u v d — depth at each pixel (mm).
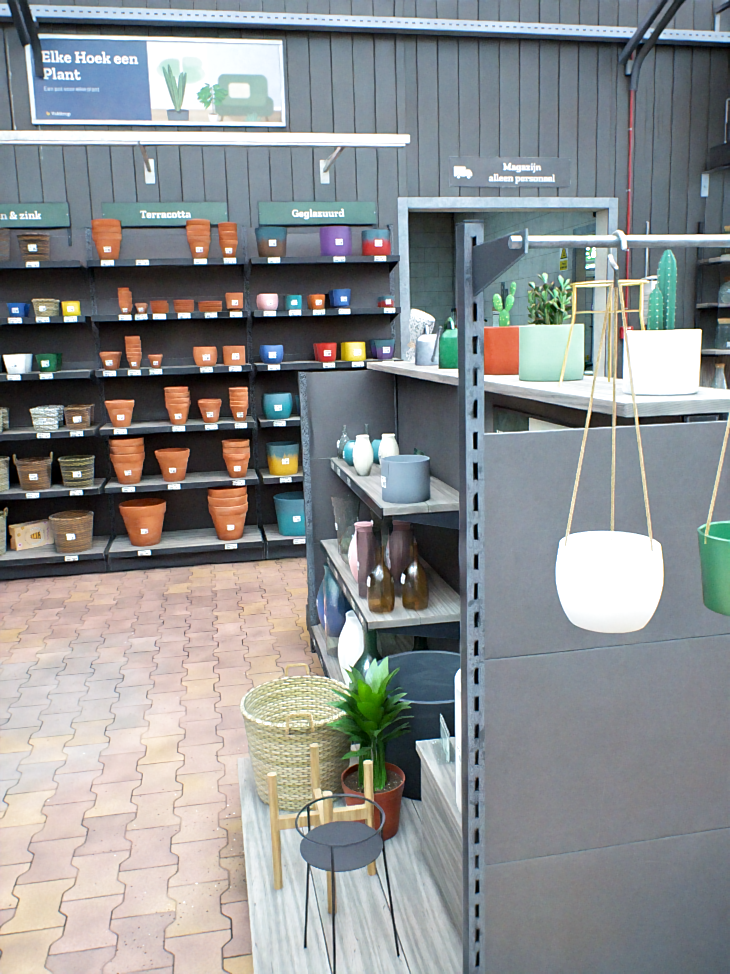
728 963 1629
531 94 5763
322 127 5545
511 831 1479
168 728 3171
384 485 2686
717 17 5898
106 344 5487
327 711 2536
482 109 5720
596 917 1548
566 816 1495
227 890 2228
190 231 5178
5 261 4971
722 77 5997
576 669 1445
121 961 1980
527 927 1523
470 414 1316
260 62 5394
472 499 1343
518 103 5759
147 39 5238
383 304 5482
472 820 1450
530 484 1366
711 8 5891
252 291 5601
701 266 6153
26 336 5386
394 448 3188
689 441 1407
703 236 1123
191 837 2471
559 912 1531
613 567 1120
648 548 1208
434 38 5576
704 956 1614
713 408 1449
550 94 5788
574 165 5910
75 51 5180
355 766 2271
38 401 5472
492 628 1400
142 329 5513
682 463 1412
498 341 2331
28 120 5208
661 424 1398
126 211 5345
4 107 5169
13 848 2439
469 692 1404
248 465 5808
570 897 1529
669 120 5980
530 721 1446
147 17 5130
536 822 1486
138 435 5631
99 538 5614
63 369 5465
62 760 2949
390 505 2637
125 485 5301
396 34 5526
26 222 5246
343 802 2363
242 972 1936
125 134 4433
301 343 5725
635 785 1511
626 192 6017
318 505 3782
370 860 1618
